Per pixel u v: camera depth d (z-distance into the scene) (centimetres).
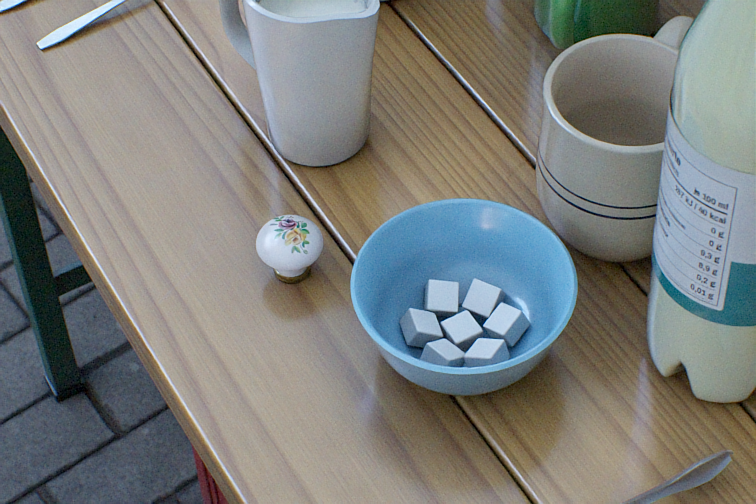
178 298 90.4
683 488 81.3
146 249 92.7
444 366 80.7
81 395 182.2
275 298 90.2
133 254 92.5
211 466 85.1
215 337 88.6
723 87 69.8
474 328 86.3
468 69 100.9
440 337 86.3
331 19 87.0
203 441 84.6
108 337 187.2
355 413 85.3
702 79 70.5
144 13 105.1
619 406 85.0
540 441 83.8
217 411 85.6
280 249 88.7
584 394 85.6
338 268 91.4
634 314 88.7
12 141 101.0
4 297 191.3
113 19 104.9
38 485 175.1
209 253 92.3
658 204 79.1
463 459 83.3
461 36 102.8
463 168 95.8
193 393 86.4
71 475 175.6
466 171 95.6
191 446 177.7
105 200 95.1
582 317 88.7
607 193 85.4
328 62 89.4
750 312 78.4
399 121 98.3
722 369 81.9
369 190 94.9
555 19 95.0
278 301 90.0
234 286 90.8
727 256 75.8
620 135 93.7
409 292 88.2
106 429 179.3
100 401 181.8
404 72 100.9
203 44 103.1
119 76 101.5
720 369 81.9
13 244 163.4
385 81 100.5
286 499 82.1
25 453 177.5
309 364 87.3
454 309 87.2
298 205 94.4
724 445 83.2
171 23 104.6
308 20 86.9
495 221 87.5
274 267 88.9
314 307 89.7
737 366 81.6
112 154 97.4
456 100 99.3
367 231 93.0
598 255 89.5
